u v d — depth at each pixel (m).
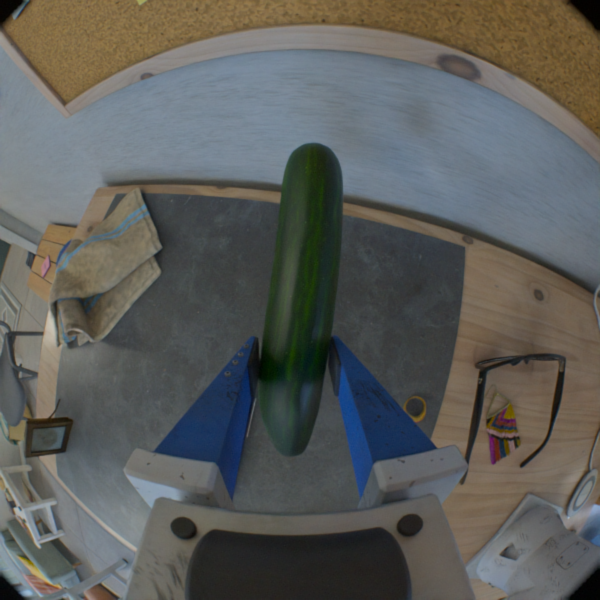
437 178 0.218
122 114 0.207
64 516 0.882
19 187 0.453
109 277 0.287
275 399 0.134
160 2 0.064
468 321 0.241
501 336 0.230
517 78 0.067
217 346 0.272
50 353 0.314
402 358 0.243
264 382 0.140
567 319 0.213
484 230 0.261
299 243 0.128
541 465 0.173
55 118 0.186
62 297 0.262
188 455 0.067
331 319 0.140
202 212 0.316
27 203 0.622
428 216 0.286
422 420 0.224
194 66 0.147
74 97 0.148
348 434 0.102
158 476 0.053
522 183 0.163
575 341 0.203
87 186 0.422
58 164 0.324
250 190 0.315
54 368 0.306
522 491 0.170
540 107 0.074
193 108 0.203
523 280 0.238
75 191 0.457
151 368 0.277
